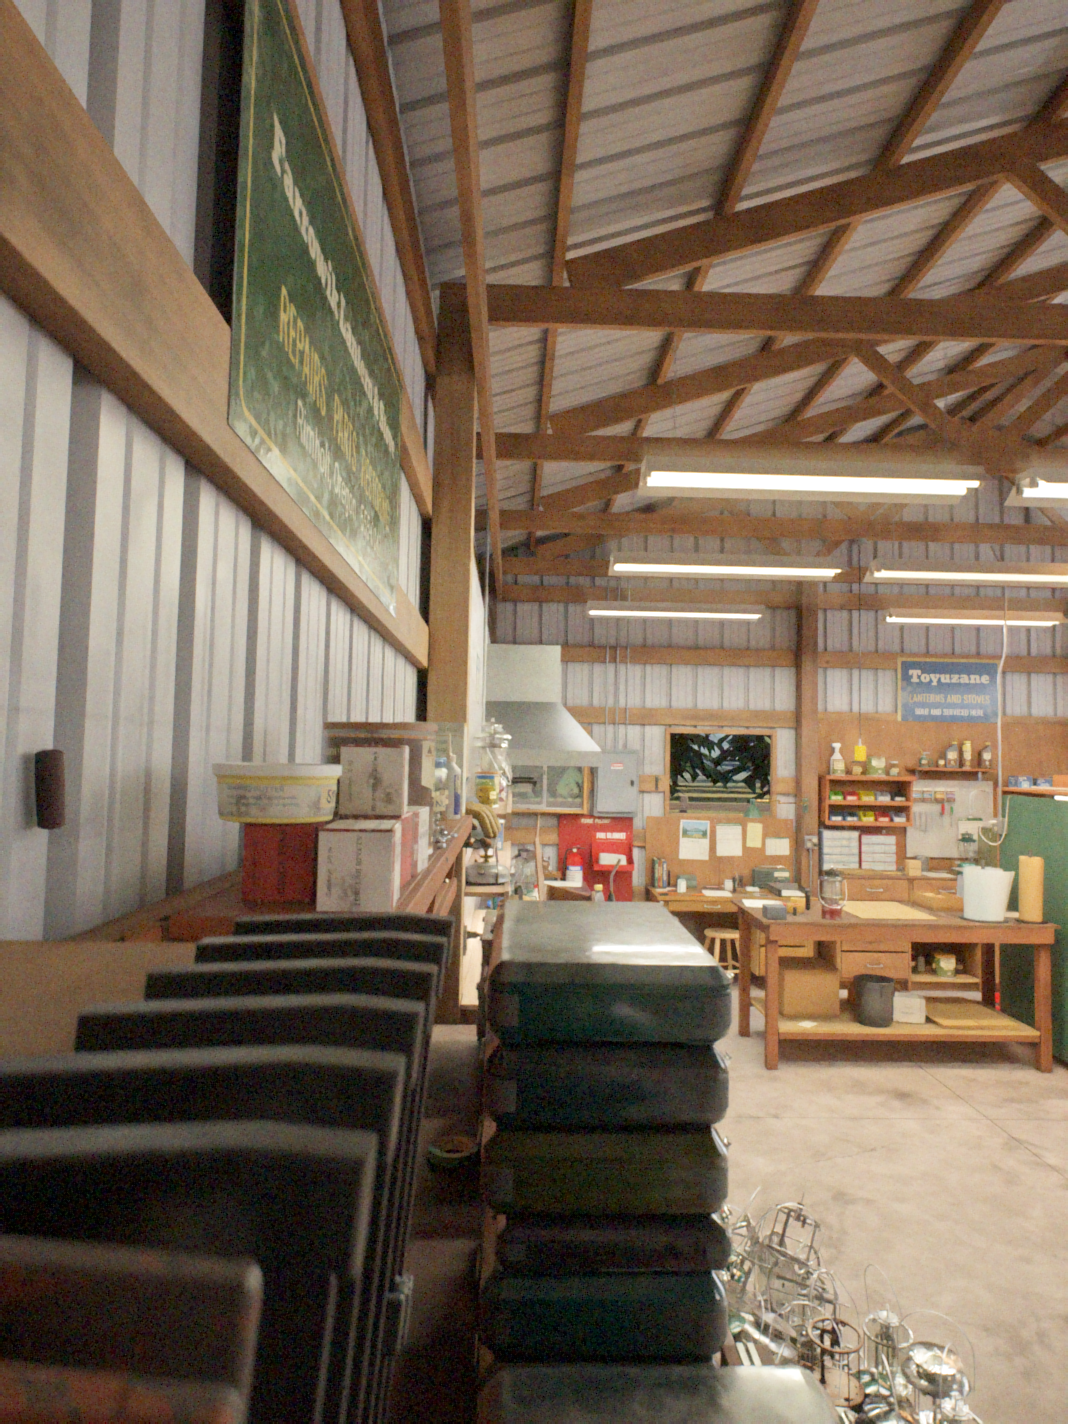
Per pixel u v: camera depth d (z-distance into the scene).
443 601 3.089
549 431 5.190
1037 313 3.266
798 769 7.660
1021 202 4.118
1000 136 3.303
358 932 0.459
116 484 0.746
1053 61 3.087
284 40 1.084
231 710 1.064
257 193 0.988
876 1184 3.865
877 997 5.338
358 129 1.789
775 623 7.819
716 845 7.639
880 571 4.669
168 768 0.872
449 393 3.133
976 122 3.318
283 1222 0.187
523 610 7.761
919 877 7.163
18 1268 0.153
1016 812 5.921
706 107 2.758
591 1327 1.153
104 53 0.727
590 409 4.713
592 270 3.228
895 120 3.156
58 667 0.690
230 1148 0.189
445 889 1.813
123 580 0.767
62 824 0.628
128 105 0.753
